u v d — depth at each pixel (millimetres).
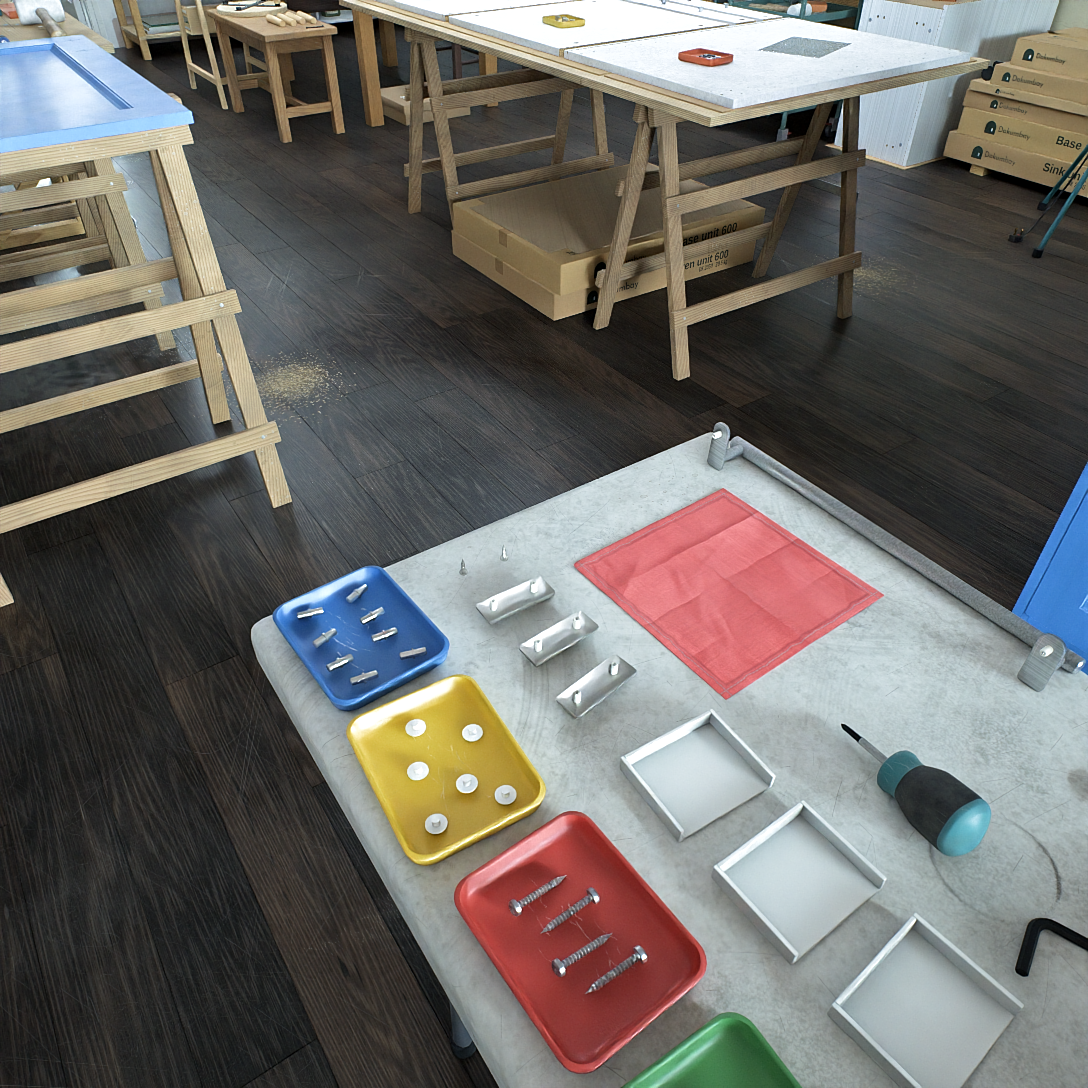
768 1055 359
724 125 4219
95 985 1111
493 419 2156
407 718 505
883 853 441
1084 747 491
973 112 3541
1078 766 481
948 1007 382
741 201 2847
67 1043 1058
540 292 2582
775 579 598
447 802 462
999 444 2065
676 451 722
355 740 488
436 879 431
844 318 2587
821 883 427
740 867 433
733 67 1965
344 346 2457
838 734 498
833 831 438
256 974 1121
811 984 391
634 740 495
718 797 464
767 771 466
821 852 439
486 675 533
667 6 2606
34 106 1441
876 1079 362
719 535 635
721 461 693
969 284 2774
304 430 2119
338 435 2102
